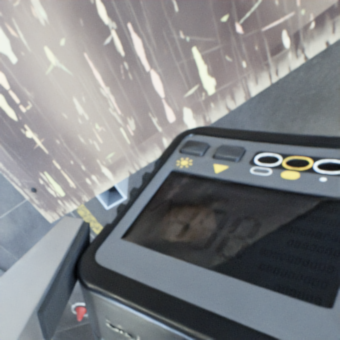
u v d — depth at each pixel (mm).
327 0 289
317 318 59
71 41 321
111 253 75
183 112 352
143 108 353
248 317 60
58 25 315
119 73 334
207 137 96
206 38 308
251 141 91
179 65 324
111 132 376
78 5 304
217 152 89
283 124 1085
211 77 328
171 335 63
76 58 330
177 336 62
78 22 311
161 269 70
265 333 58
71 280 76
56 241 76
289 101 1039
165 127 365
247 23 300
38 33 322
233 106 344
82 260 74
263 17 297
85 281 71
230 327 59
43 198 461
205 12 297
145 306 64
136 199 85
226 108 346
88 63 331
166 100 346
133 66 328
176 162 91
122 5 300
